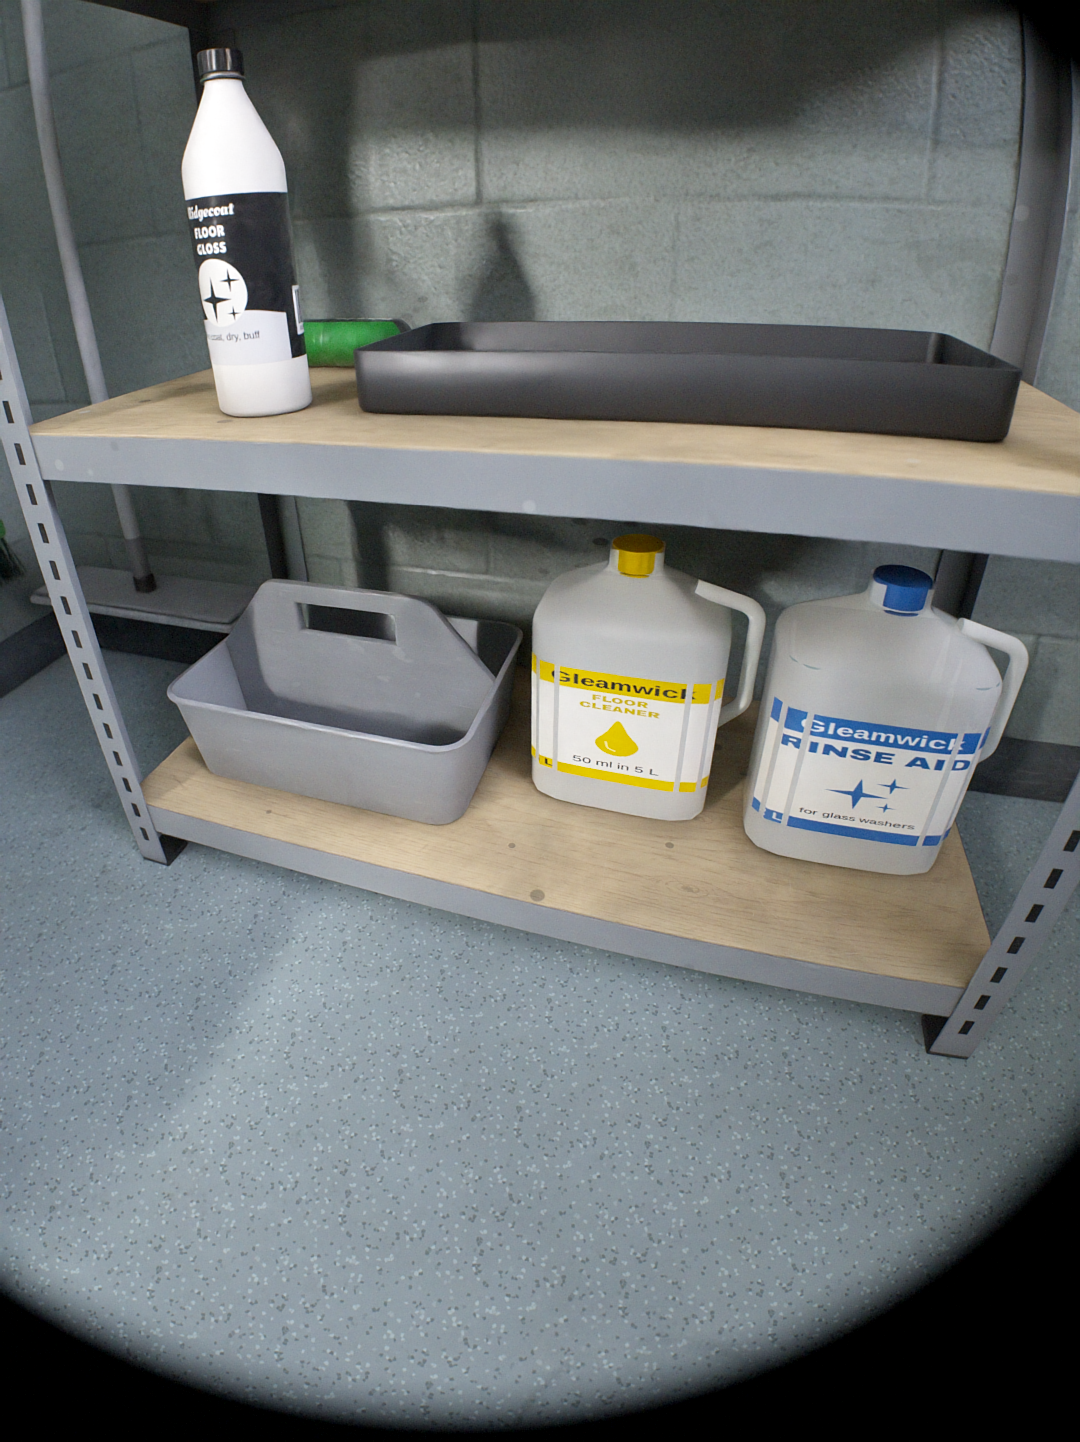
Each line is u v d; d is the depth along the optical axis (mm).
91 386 947
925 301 662
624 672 665
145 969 710
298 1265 471
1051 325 629
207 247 527
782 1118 551
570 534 905
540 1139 553
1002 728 604
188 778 829
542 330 692
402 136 752
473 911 687
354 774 741
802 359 460
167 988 690
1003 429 439
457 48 693
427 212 782
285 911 775
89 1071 609
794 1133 538
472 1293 453
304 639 831
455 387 544
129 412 644
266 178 515
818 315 702
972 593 748
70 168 893
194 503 1084
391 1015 662
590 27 647
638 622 648
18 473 618
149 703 1148
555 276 771
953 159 597
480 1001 671
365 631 959
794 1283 435
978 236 619
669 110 661
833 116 616
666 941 620
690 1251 468
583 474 453
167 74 795
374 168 777
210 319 558
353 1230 495
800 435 471
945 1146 507
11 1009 663
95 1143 550
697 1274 452
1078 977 622
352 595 778
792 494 416
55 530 634
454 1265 471
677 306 744
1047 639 763
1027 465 404
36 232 955
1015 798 856
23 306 1022
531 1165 535
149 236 904
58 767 1008
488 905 675
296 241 846
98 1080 602
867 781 610
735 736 854
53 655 1275
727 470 422
